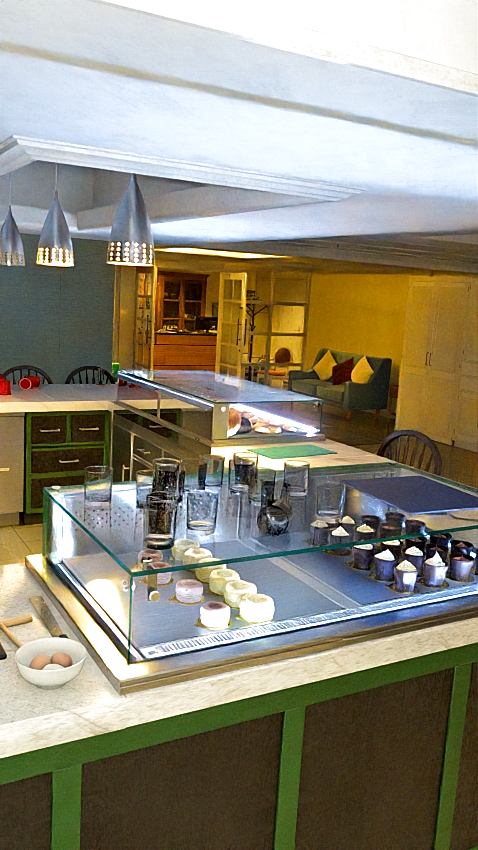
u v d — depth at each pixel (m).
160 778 1.656
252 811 1.804
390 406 10.952
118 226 2.805
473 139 1.711
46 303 7.252
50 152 2.072
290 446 4.242
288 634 1.827
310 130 1.718
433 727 2.068
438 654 2.013
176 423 4.542
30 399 5.386
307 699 1.815
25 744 1.471
